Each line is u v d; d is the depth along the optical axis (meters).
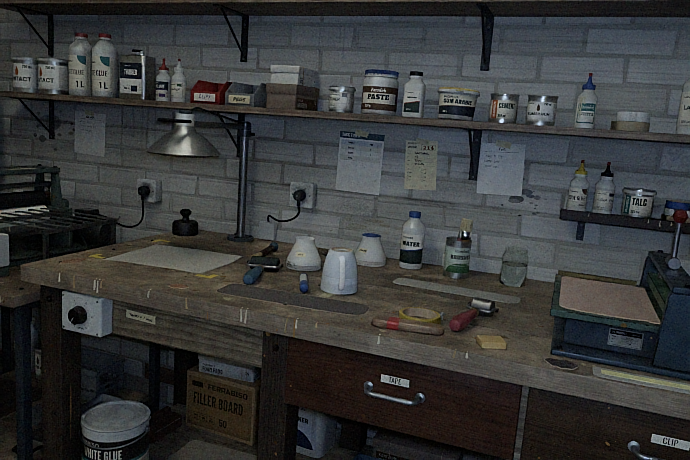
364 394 1.244
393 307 1.372
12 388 2.231
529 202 1.738
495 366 1.105
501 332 1.251
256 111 1.792
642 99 1.600
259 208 2.062
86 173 2.315
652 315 1.155
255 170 2.048
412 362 1.196
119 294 1.404
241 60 2.003
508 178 1.748
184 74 2.098
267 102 1.804
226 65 2.034
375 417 1.242
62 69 2.152
